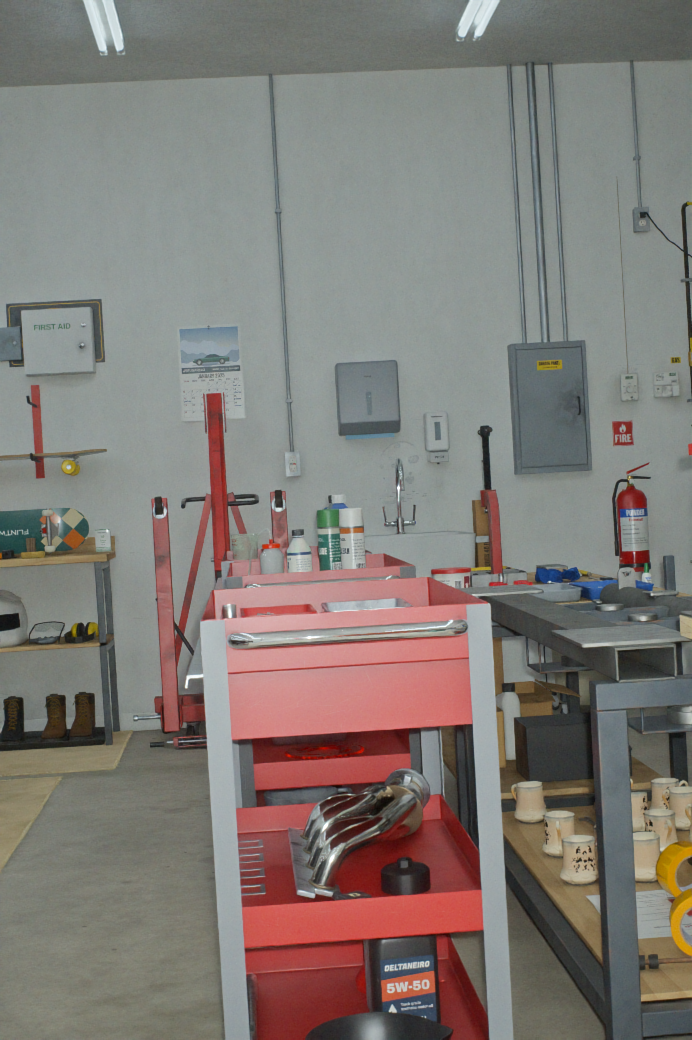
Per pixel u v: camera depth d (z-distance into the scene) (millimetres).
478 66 7248
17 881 4403
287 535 6681
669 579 3832
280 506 6602
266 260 7217
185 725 7225
